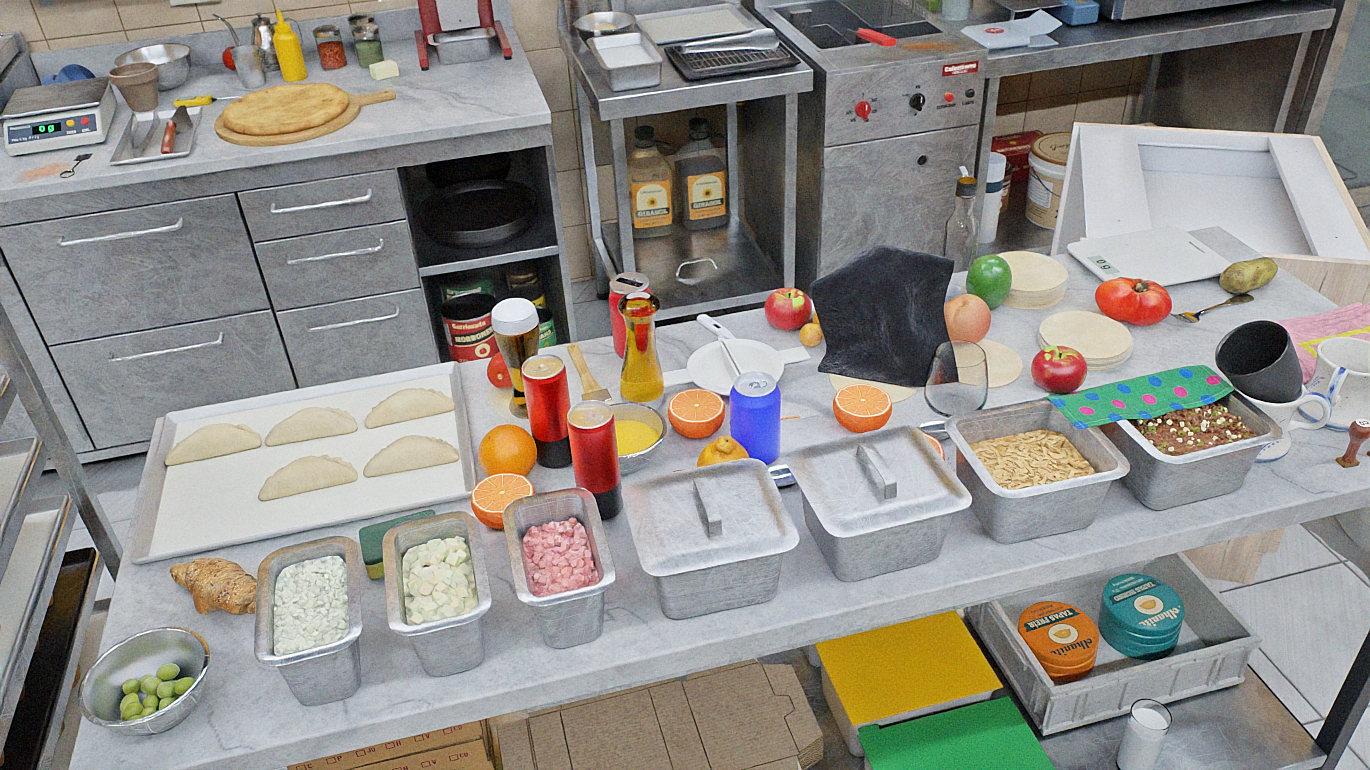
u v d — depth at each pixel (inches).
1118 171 88.74
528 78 105.88
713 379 61.65
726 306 118.15
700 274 121.79
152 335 102.58
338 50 110.26
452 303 115.26
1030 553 49.22
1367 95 135.35
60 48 111.67
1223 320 64.16
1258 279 65.35
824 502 46.83
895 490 46.67
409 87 105.54
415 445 56.24
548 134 101.13
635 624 46.96
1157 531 49.96
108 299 99.49
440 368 63.71
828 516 46.21
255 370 107.42
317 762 65.43
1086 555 49.13
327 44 110.71
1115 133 95.10
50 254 95.83
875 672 71.43
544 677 44.83
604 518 52.13
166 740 43.21
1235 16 114.89
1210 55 136.41
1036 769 64.85
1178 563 78.30
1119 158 90.80
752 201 137.22
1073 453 50.76
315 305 105.24
